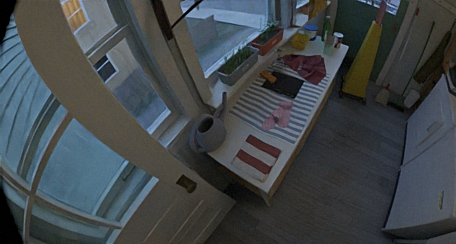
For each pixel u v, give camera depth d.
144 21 0.381
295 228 1.323
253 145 0.825
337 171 1.620
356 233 1.244
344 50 1.290
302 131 0.870
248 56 0.932
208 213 1.051
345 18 1.920
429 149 1.080
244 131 0.876
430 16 1.197
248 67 0.938
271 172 0.751
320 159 1.704
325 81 1.073
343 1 1.750
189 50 0.601
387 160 1.645
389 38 1.747
